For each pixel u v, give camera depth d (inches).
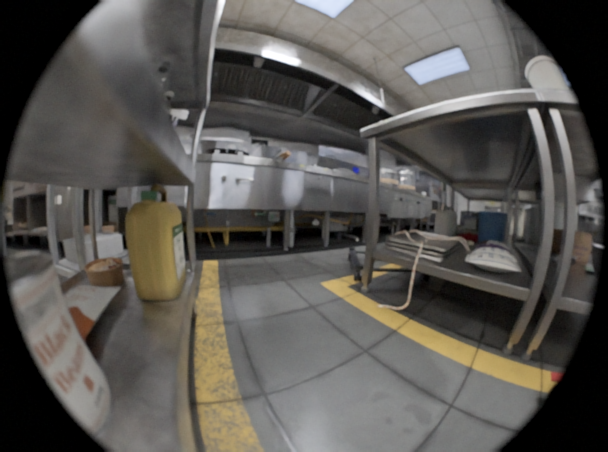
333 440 4.99
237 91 69.15
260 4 34.46
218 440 3.92
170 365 5.47
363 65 83.83
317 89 81.05
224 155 45.41
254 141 80.92
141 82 2.38
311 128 99.92
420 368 10.58
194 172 17.55
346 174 67.94
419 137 25.60
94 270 8.71
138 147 4.74
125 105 2.16
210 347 14.06
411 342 14.95
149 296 10.80
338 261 50.36
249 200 51.71
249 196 51.56
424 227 183.16
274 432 5.71
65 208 17.64
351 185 70.85
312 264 47.10
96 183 8.67
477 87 55.94
